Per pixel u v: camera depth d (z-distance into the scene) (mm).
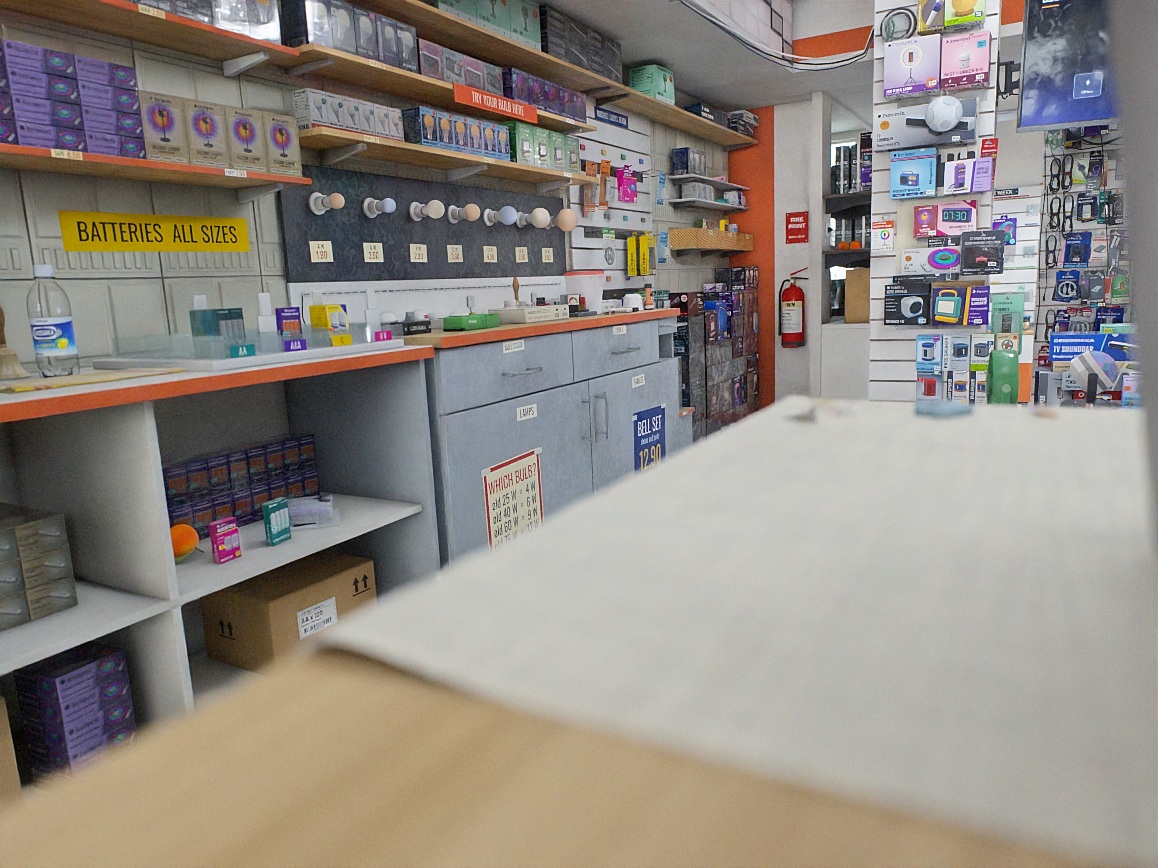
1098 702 184
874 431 508
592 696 197
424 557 2208
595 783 165
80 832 157
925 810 152
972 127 3523
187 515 1904
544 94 3194
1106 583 249
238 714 199
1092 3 3139
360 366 1874
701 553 294
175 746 186
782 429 513
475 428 2286
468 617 237
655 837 148
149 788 170
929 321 3842
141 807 164
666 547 300
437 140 2714
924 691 192
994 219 5859
